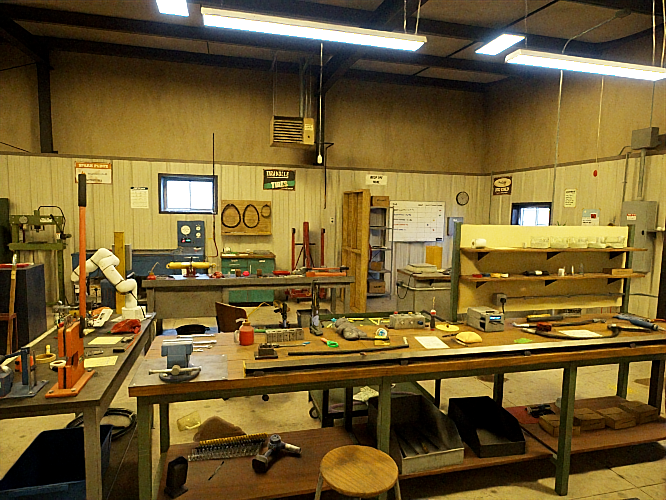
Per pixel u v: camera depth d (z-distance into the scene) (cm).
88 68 702.0
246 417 335.9
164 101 734.6
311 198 784.2
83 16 574.0
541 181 712.5
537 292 314.1
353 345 242.1
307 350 231.9
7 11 552.4
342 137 819.0
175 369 178.2
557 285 317.9
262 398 364.9
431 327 274.8
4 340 427.0
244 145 775.3
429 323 293.4
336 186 795.3
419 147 860.7
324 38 227.2
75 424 279.8
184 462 212.4
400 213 829.0
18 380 189.7
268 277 502.9
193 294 450.7
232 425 323.1
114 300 451.1
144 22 592.8
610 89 596.4
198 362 209.6
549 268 314.7
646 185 535.5
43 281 467.1
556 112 692.8
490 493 250.4
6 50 672.3
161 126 737.5
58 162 677.3
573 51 596.8
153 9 533.9
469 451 255.6
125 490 246.7
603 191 596.2
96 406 176.9
